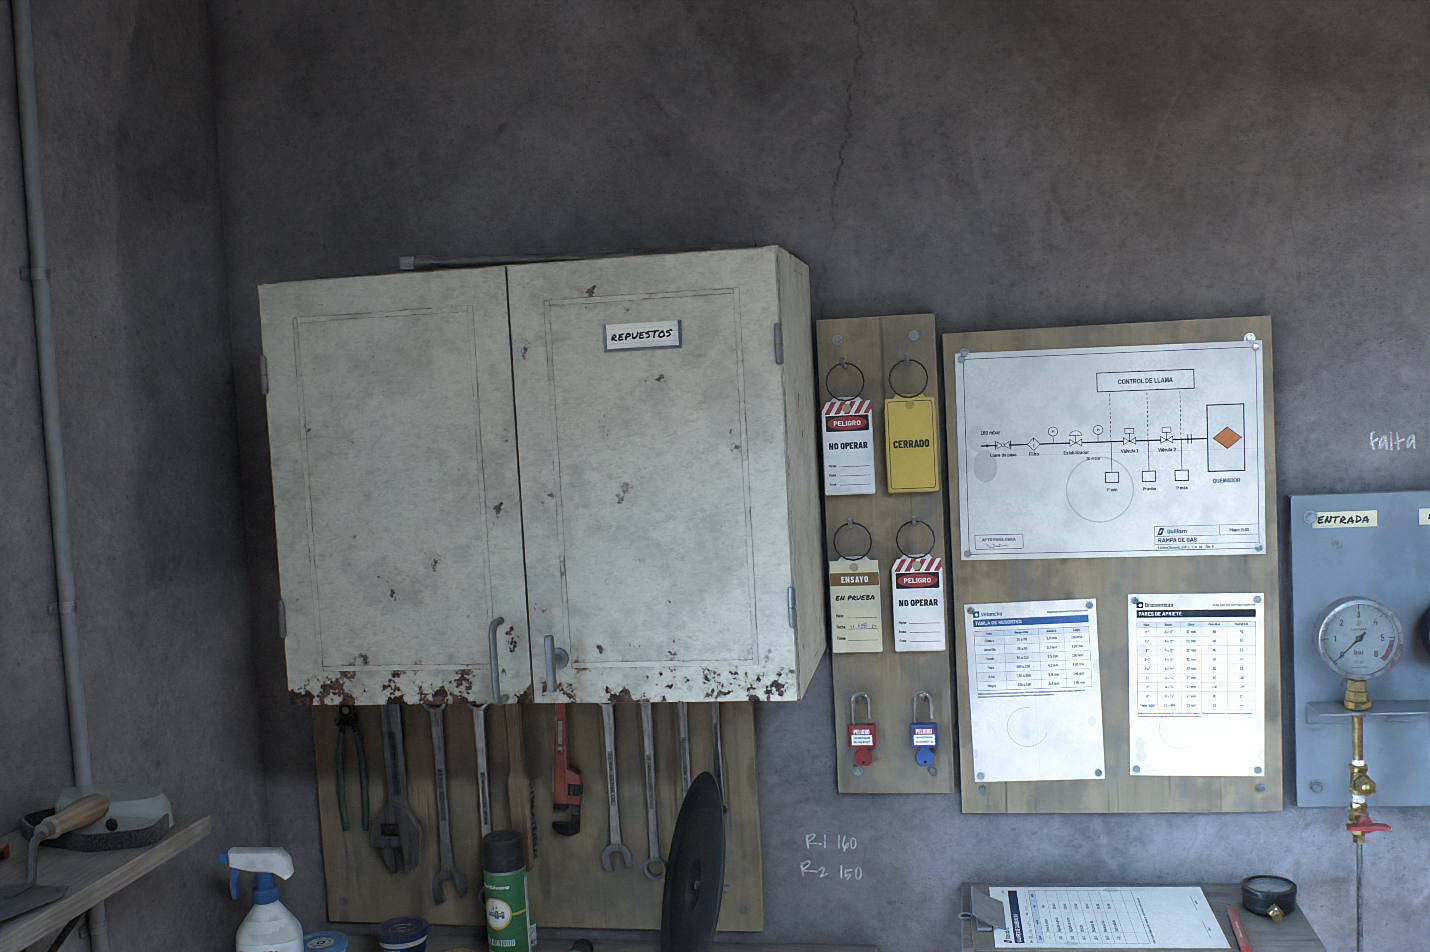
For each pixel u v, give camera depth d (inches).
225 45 83.47
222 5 83.31
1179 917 71.76
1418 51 71.59
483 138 81.00
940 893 79.49
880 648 77.46
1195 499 74.60
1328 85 72.52
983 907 73.54
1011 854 78.59
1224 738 75.26
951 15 75.73
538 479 67.16
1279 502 74.56
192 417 80.09
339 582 69.44
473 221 81.48
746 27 77.78
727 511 65.61
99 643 70.46
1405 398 73.00
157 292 77.00
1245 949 67.41
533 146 80.50
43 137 67.55
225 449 83.59
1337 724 73.81
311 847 86.43
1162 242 74.64
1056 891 76.42
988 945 69.84
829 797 80.24
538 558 67.46
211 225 82.97
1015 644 76.92
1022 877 78.57
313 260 83.47
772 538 65.32
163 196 77.94
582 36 79.49
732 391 65.14
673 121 78.92
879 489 77.68
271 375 69.27
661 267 65.30
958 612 77.40
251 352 84.64
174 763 76.67
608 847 81.59
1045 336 75.44
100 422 71.35
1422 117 71.80
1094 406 75.20
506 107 80.61
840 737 79.14
